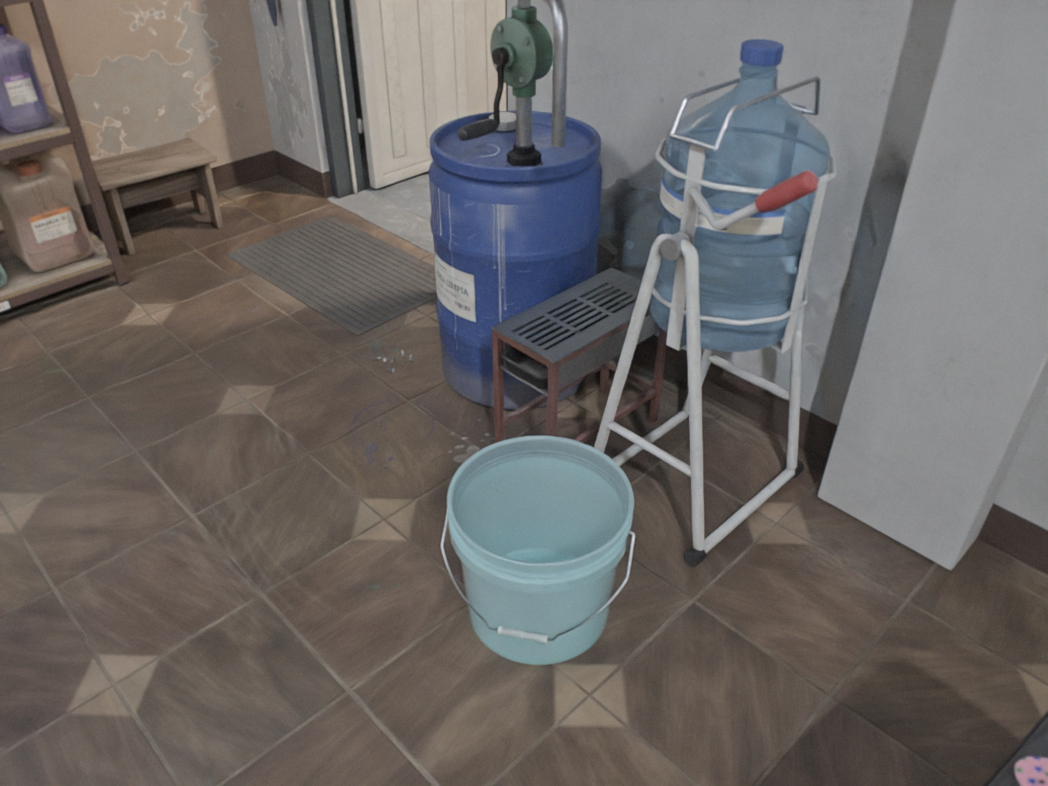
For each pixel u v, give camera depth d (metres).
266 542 1.661
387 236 2.793
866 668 1.421
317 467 1.846
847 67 1.462
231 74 2.939
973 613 1.514
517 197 1.682
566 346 1.615
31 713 1.344
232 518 1.716
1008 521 1.601
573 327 1.672
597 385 2.099
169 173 2.635
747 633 1.483
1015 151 1.203
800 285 1.394
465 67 3.153
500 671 1.419
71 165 2.689
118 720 1.337
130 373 2.141
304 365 2.171
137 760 1.281
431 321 2.349
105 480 1.808
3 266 2.427
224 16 2.831
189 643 1.462
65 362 2.183
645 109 1.828
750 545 1.659
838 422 1.803
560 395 2.019
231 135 3.040
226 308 2.409
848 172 1.546
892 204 1.509
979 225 1.287
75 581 1.574
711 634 1.482
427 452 1.888
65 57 2.537
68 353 2.218
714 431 1.950
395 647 1.459
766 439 1.926
